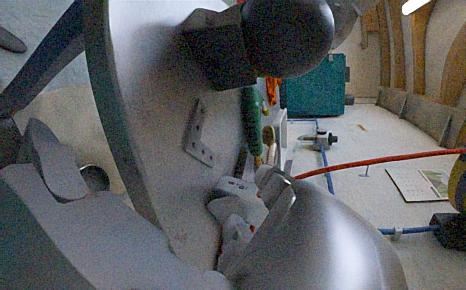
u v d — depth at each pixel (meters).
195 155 0.182
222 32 0.148
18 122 0.351
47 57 0.149
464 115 0.642
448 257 0.284
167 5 0.133
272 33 0.138
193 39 0.158
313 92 1.652
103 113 0.115
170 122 0.151
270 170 0.140
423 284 0.252
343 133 1.248
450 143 0.739
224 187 0.212
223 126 0.253
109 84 0.102
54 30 0.126
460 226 0.303
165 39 0.137
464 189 0.271
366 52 2.502
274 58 0.155
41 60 0.157
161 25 0.130
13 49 0.420
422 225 0.396
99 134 0.665
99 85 0.106
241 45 0.158
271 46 0.146
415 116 1.223
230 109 0.275
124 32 0.100
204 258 0.210
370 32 2.263
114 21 0.090
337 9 0.226
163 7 0.129
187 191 0.177
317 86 1.617
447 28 1.046
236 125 0.301
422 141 0.936
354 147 1.001
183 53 0.161
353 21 0.232
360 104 2.267
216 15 0.169
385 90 1.850
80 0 0.101
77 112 0.566
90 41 0.094
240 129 0.320
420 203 0.482
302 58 0.151
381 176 0.689
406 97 1.359
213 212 0.215
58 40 0.129
